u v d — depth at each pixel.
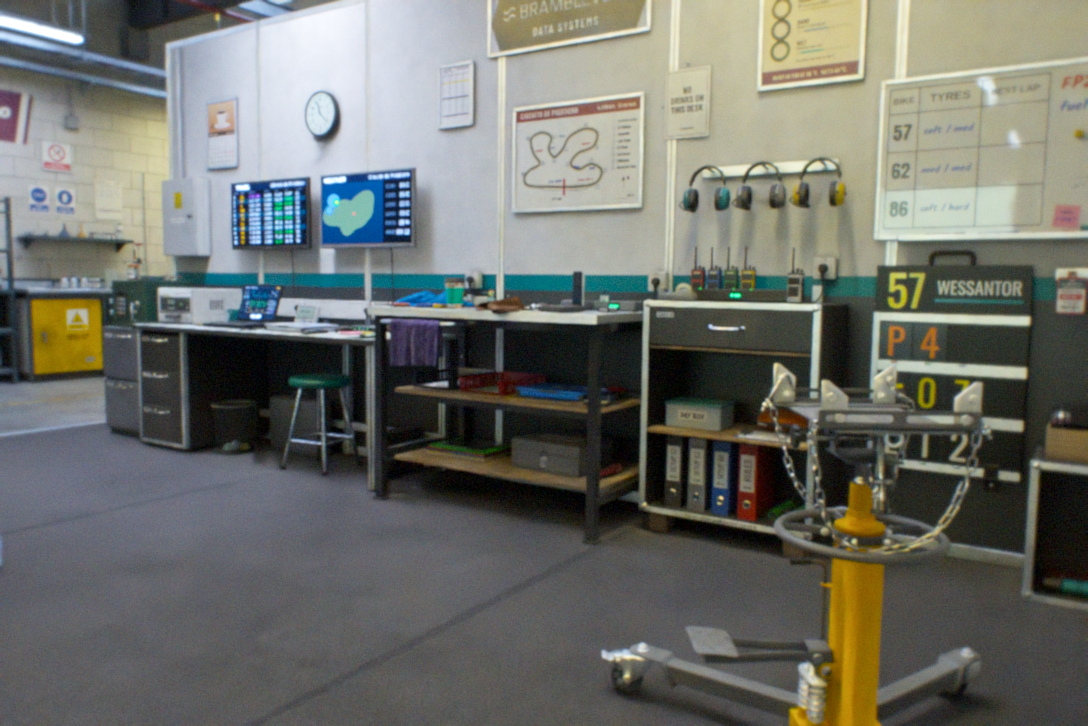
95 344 8.441
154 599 2.643
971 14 3.020
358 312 4.755
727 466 3.304
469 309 3.557
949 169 3.076
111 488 4.033
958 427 1.540
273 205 5.039
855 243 3.294
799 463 3.456
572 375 4.058
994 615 2.606
